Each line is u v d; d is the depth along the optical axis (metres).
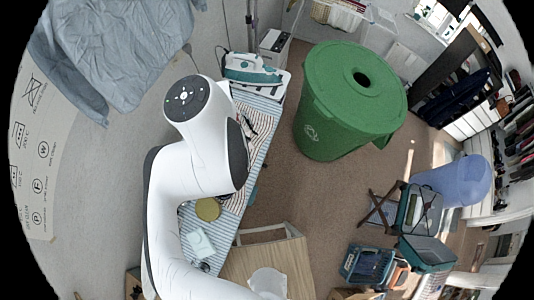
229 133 0.231
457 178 0.832
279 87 0.818
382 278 1.025
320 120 0.979
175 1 0.343
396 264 1.094
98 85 0.242
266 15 1.370
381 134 0.776
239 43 1.157
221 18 0.782
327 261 1.292
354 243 1.353
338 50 0.942
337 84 0.847
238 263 0.667
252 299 0.117
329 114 0.799
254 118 0.729
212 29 0.765
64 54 0.108
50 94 0.119
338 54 0.929
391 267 1.120
